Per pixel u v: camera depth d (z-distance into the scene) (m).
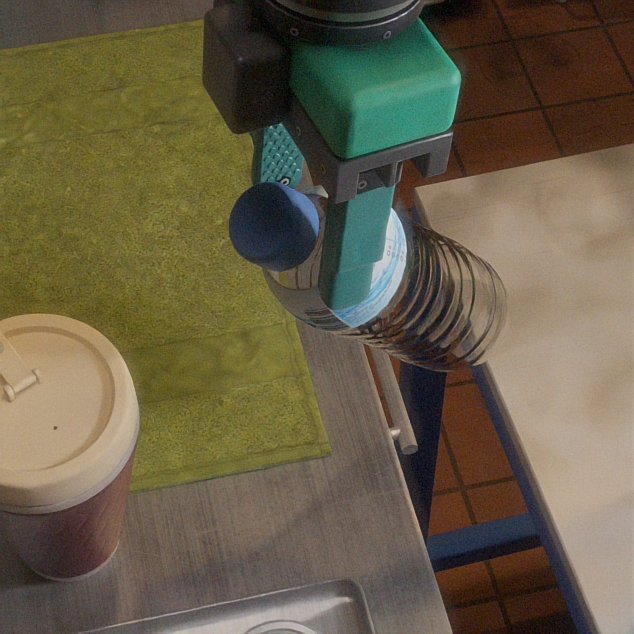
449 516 1.864
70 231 0.948
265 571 0.808
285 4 0.520
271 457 0.846
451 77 0.523
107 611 0.794
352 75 0.517
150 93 1.023
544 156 2.236
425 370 1.378
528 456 1.075
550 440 1.083
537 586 1.806
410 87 0.518
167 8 1.082
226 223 0.952
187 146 0.993
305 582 0.804
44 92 1.023
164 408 0.866
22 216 0.955
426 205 1.220
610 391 1.109
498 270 1.179
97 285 0.921
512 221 1.209
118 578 0.806
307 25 0.521
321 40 0.524
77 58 1.044
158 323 0.904
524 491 1.102
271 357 0.889
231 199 0.964
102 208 0.960
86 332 0.708
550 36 2.395
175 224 0.951
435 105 0.528
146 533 0.822
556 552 1.055
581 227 1.206
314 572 0.808
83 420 0.687
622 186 1.233
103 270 0.929
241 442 0.852
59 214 0.956
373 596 0.799
